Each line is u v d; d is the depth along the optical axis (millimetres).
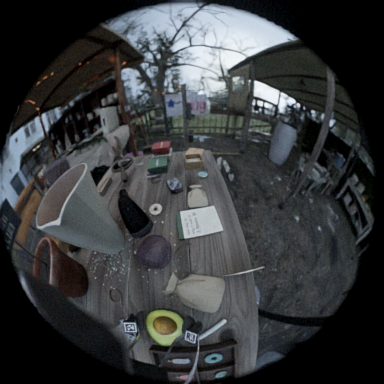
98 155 941
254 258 779
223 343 57
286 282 517
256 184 1441
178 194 334
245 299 131
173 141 2632
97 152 931
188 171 412
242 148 2016
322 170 864
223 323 96
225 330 86
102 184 354
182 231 244
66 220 71
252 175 1588
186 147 1611
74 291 77
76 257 174
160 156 445
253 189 1374
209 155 497
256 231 963
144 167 451
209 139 2666
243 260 192
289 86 949
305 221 910
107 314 92
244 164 1810
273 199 1230
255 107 2026
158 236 197
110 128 907
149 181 383
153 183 372
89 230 114
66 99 737
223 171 1663
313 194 1215
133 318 81
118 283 157
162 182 375
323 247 552
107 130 854
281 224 966
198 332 68
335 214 768
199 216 270
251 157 2009
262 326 277
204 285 157
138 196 335
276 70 632
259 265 723
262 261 742
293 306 285
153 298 145
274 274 621
